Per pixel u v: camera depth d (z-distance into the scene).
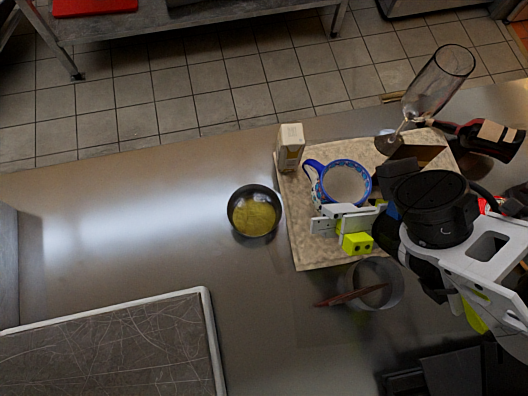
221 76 1.776
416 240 0.313
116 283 0.535
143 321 0.433
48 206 0.578
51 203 0.580
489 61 1.837
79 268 0.543
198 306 0.440
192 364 0.417
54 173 0.599
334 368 0.499
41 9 1.918
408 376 0.461
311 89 1.756
